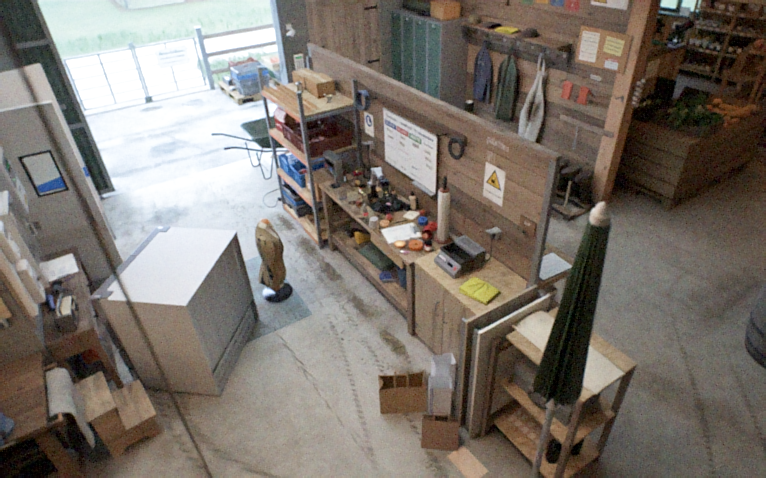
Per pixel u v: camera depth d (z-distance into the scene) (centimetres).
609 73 522.6
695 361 407.1
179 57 967.1
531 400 315.7
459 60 693.4
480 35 659.7
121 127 878.1
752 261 507.7
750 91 743.1
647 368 403.3
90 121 908.4
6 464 334.0
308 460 350.2
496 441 356.2
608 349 291.0
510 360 332.7
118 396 371.7
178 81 988.4
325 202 513.0
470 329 308.3
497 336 307.5
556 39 563.9
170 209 640.1
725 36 930.9
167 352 372.6
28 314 316.5
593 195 594.9
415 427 368.1
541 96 600.6
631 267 507.8
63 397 303.9
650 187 597.0
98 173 659.1
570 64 559.5
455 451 351.2
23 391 300.8
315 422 375.0
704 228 558.0
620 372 276.1
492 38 643.3
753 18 884.1
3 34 72.9
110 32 1466.9
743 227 556.5
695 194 609.1
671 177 570.1
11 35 543.0
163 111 935.3
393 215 450.4
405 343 436.1
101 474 348.0
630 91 513.1
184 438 368.5
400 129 430.4
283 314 472.3
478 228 390.6
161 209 641.0
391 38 757.5
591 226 180.8
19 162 386.2
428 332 412.2
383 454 351.6
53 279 388.5
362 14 720.9
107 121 904.8
